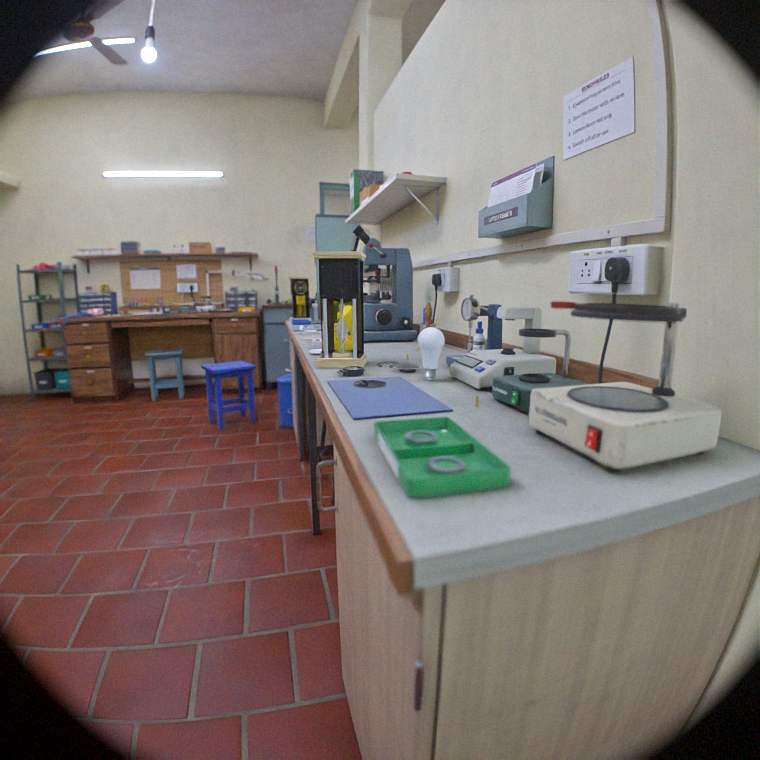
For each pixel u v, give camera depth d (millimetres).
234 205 4140
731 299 519
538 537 333
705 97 511
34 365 3857
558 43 856
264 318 4039
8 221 3540
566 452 503
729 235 512
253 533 1676
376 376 955
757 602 490
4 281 3631
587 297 858
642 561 395
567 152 874
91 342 3502
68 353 3460
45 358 3581
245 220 4197
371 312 1593
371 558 519
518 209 955
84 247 3808
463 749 381
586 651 400
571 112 846
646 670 447
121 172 3754
